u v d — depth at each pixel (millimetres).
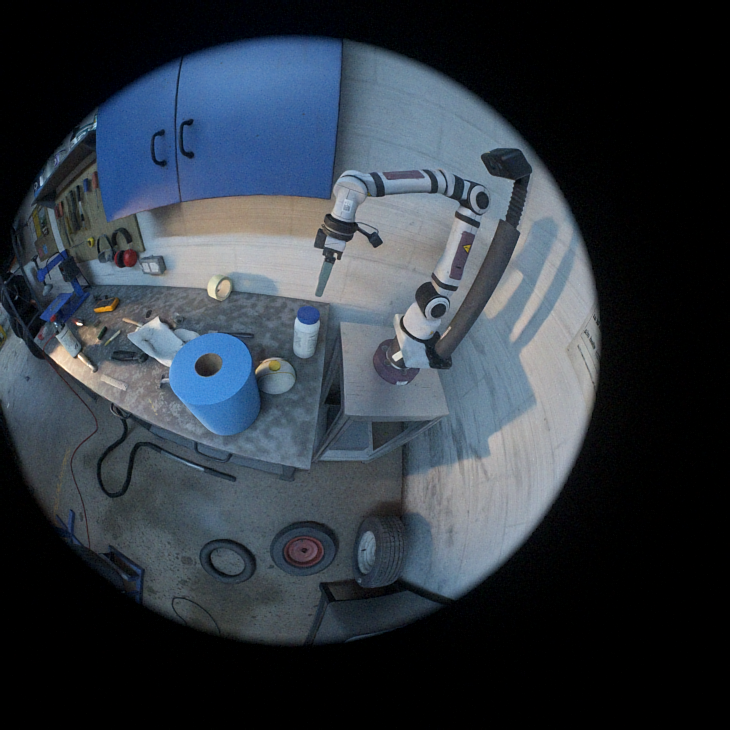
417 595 248
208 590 483
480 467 494
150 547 616
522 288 428
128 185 356
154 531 723
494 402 544
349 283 793
